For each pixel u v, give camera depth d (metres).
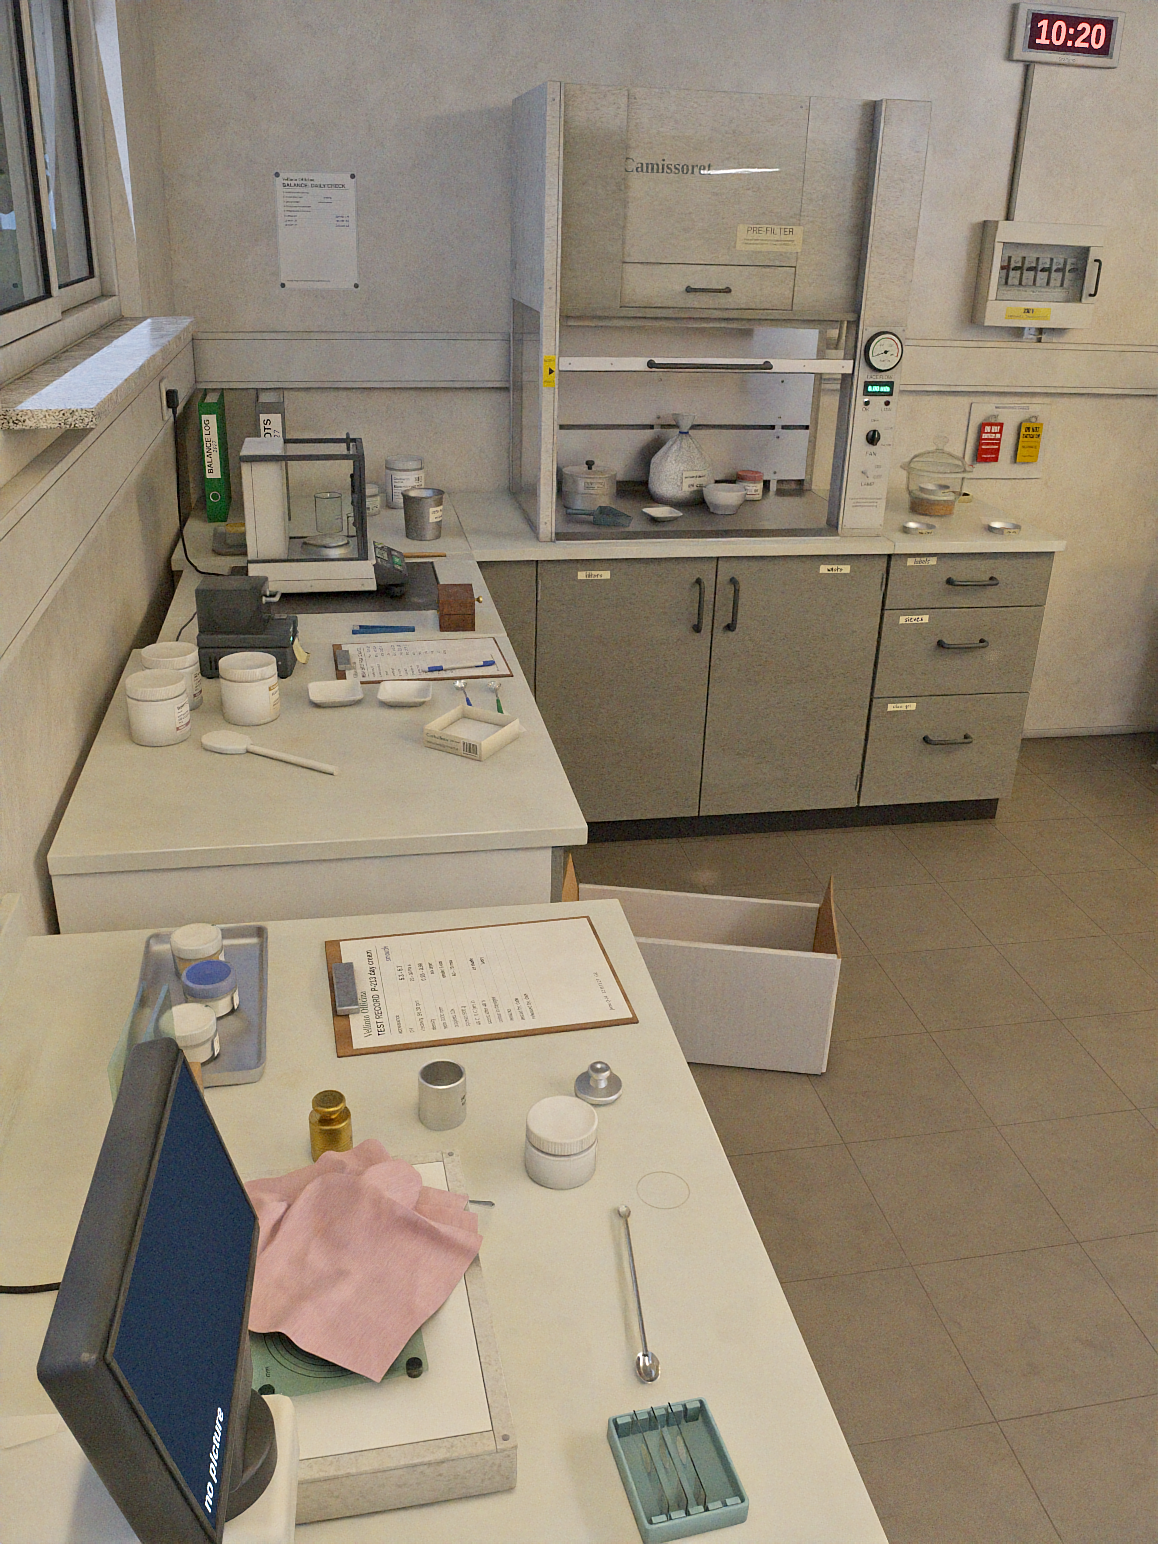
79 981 1.400
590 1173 1.133
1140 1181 2.437
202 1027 1.248
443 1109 1.181
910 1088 2.691
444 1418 0.846
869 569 3.415
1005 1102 2.653
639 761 3.531
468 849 1.767
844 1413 1.947
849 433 3.281
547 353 3.066
